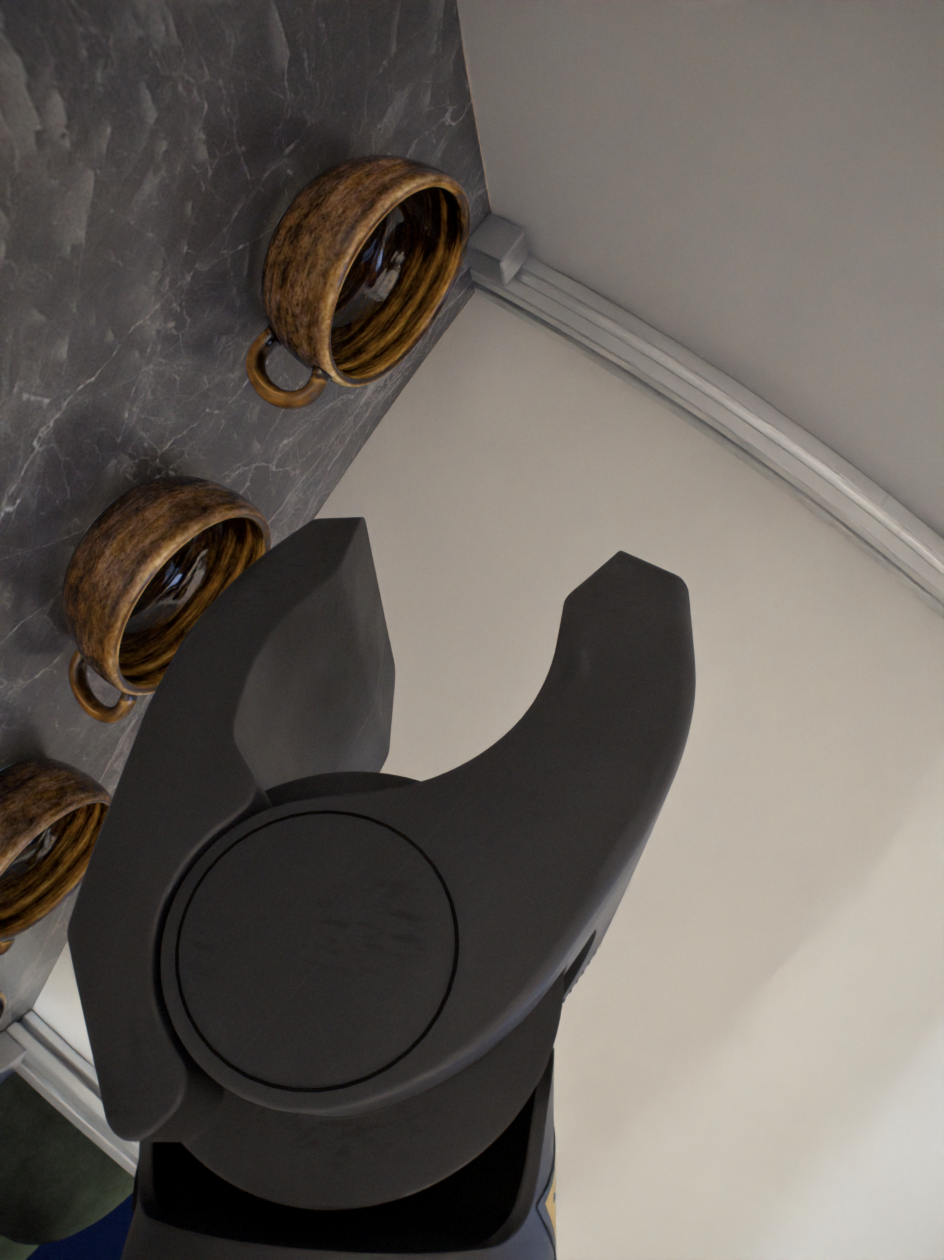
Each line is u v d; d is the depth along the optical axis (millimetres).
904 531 469
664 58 237
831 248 282
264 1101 64
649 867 529
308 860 84
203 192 236
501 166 396
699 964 523
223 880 82
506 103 327
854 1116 502
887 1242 498
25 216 178
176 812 89
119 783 93
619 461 531
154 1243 64
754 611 518
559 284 496
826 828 509
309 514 551
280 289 286
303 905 80
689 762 525
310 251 269
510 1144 107
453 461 548
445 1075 71
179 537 297
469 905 80
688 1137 522
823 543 509
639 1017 529
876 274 276
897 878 500
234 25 193
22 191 172
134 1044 67
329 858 84
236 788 92
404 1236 70
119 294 236
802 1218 508
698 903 523
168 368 293
